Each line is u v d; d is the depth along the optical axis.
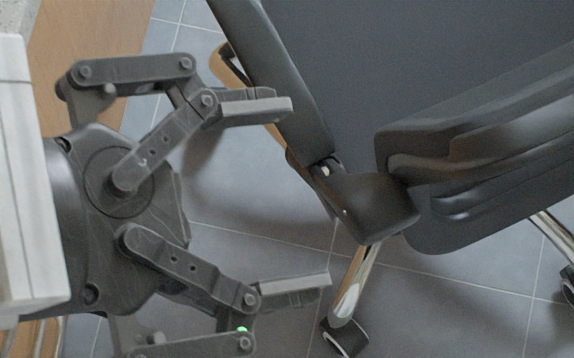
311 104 1.189
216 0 1.205
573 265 1.746
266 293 0.557
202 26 1.964
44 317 0.521
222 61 1.453
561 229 1.734
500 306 1.837
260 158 1.904
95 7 1.431
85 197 0.533
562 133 0.944
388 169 1.195
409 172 1.101
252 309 0.551
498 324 1.829
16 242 0.398
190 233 0.550
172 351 0.531
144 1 1.728
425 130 1.019
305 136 1.184
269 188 1.891
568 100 0.953
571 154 1.273
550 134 0.944
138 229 0.530
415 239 1.242
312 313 1.838
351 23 1.413
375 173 1.149
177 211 0.549
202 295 0.546
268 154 1.905
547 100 0.974
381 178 1.138
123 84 0.556
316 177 1.179
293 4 1.420
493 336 1.825
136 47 1.747
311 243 1.867
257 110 0.578
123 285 0.530
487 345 1.821
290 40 1.411
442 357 1.818
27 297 0.395
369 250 1.723
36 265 0.401
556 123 0.947
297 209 1.881
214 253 1.865
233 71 1.422
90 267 0.526
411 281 1.849
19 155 0.408
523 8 1.420
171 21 1.967
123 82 0.552
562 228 1.735
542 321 1.829
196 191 1.891
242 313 0.550
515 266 1.852
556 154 1.273
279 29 1.415
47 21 1.232
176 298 0.562
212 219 1.879
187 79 0.571
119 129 1.757
